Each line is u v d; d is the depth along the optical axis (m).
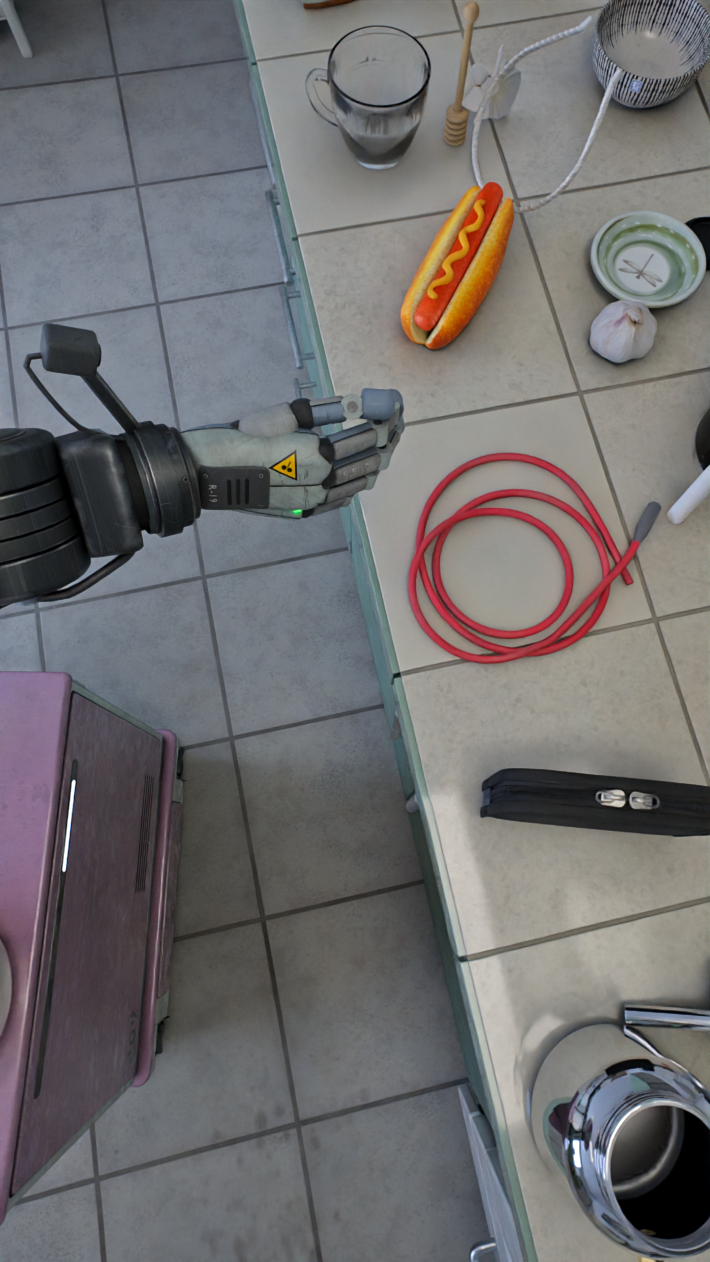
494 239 0.617
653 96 0.679
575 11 0.742
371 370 0.630
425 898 1.377
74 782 0.858
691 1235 0.397
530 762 0.547
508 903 0.521
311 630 1.505
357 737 1.451
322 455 0.440
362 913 1.367
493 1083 0.494
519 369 0.634
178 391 1.640
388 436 0.478
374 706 1.468
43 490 0.390
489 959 0.512
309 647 1.496
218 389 1.643
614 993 0.508
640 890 0.526
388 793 1.425
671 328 0.649
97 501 0.410
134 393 1.636
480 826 0.535
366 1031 1.316
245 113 1.847
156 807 1.217
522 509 0.600
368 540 0.592
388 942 1.355
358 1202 1.249
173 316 1.690
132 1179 1.250
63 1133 0.846
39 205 1.759
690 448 0.618
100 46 1.887
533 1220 0.473
